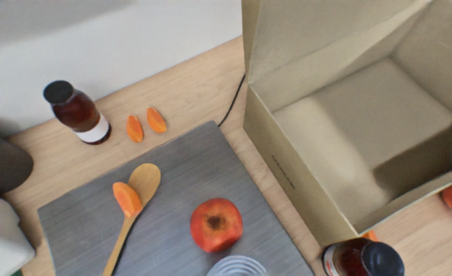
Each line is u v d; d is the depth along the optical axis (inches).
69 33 17.23
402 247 17.91
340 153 20.35
